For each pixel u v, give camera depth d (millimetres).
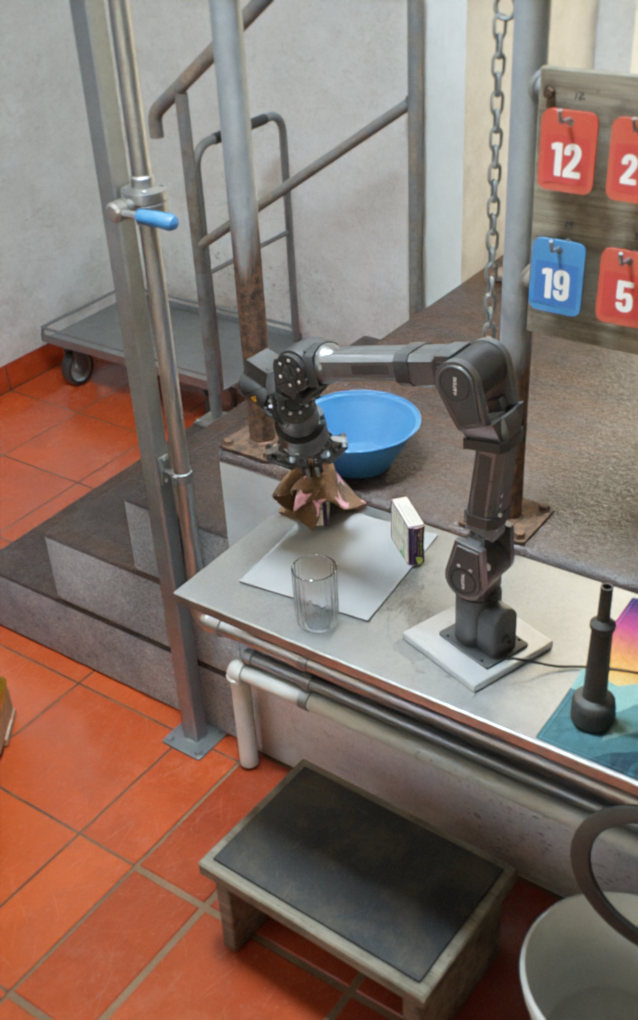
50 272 4016
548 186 1475
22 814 2368
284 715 2371
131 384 2041
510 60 2586
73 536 2551
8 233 3814
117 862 2253
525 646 1583
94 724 2584
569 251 1499
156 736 2542
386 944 1797
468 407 1371
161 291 1902
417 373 1420
